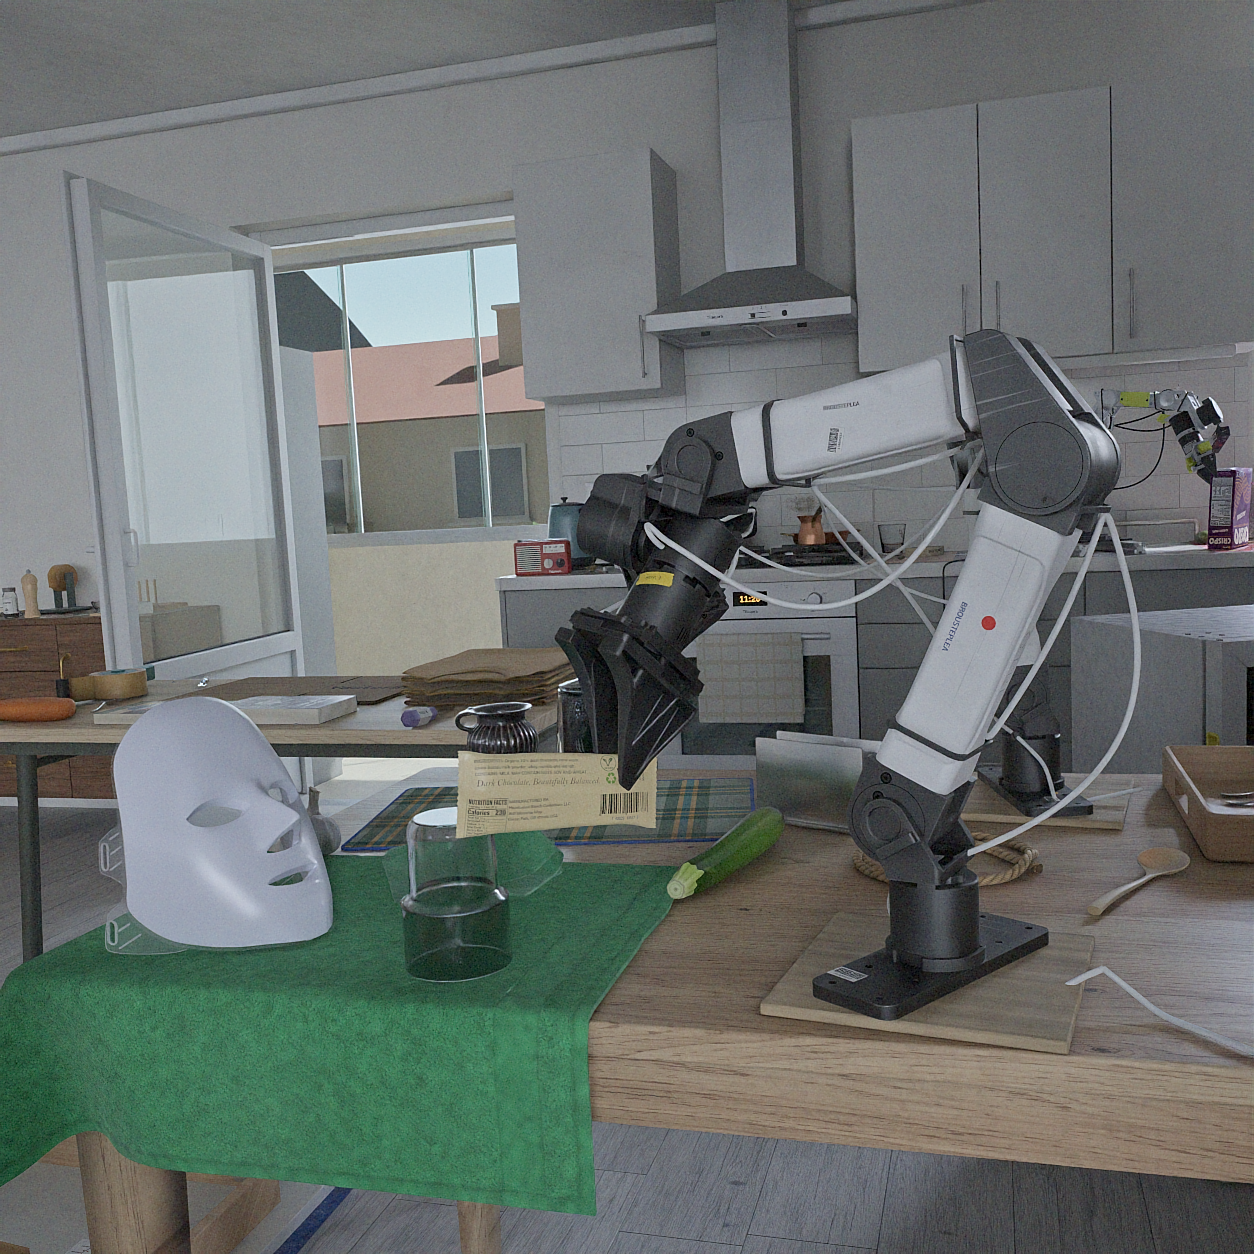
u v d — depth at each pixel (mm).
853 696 3538
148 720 1052
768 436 890
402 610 6436
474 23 3878
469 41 4025
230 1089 940
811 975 901
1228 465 3738
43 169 4766
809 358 4044
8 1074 988
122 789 1025
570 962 964
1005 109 3499
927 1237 1858
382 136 4371
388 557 6423
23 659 4543
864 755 1333
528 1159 875
